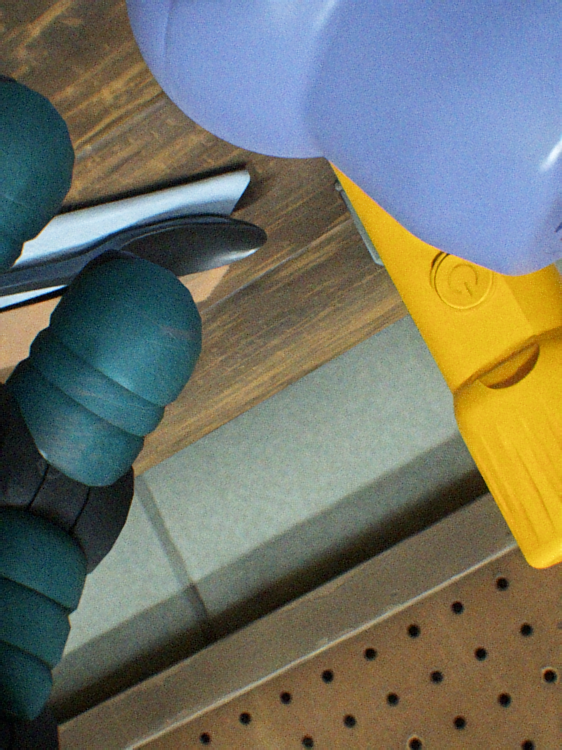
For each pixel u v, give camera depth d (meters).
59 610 0.122
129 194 0.446
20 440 0.121
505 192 0.182
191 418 0.717
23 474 0.121
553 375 0.360
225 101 0.199
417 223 0.198
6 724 0.117
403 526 0.726
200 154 0.443
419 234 0.202
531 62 0.172
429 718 0.694
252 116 0.201
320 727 0.712
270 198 0.503
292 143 0.211
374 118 0.187
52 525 0.123
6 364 0.501
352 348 0.746
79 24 0.345
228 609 0.754
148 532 0.775
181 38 0.192
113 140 0.408
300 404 0.752
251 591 0.750
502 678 0.683
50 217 0.121
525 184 0.180
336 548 0.737
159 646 0.765
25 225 0.118
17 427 0.121
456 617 0.695
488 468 0.372
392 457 0.732
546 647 0.678
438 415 0.726
